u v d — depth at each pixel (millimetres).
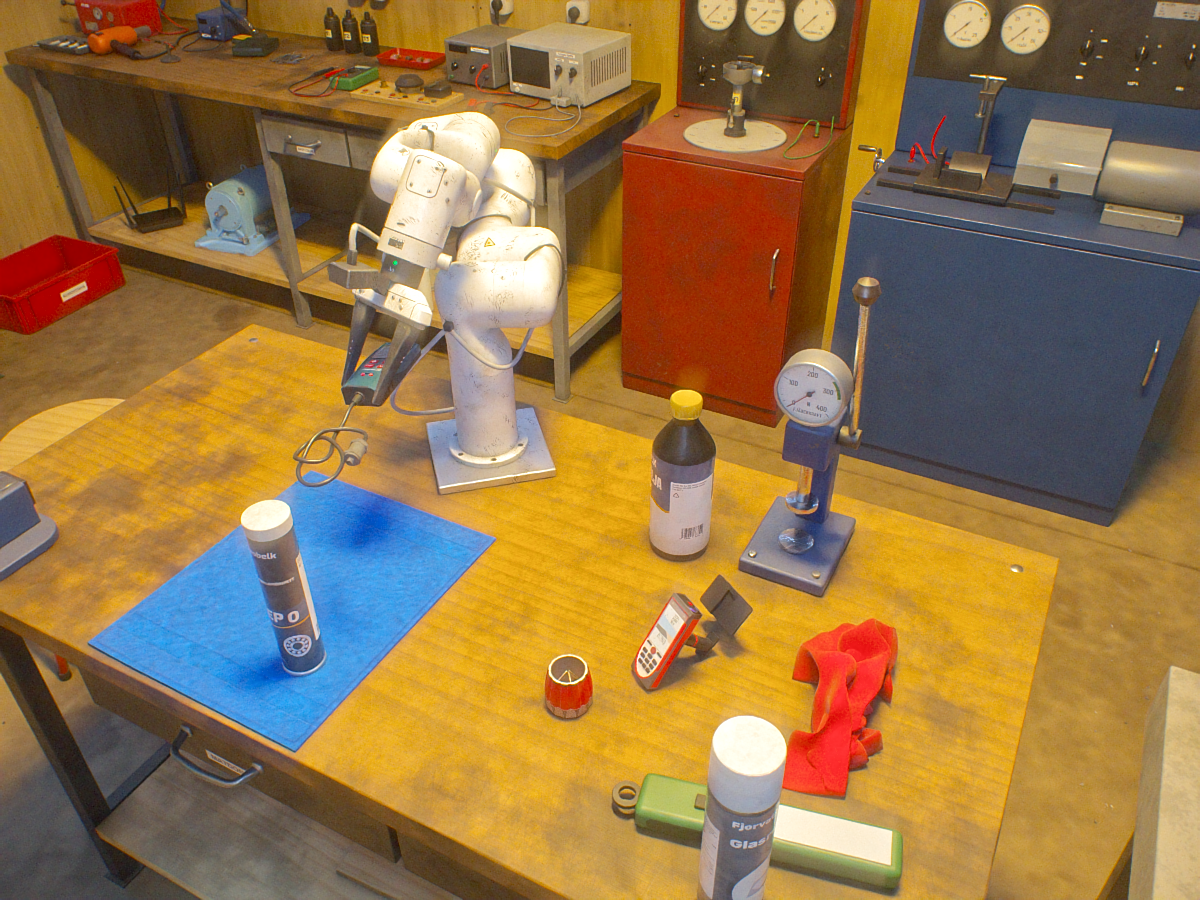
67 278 3846
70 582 1338
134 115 4374
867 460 3047
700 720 1140
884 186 2689
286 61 3498
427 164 1157
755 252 2879
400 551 1376
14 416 3303
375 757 1103
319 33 3818
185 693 1174
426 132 1330
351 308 3911
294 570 1106
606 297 3554
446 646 1237
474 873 1122
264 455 1573
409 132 1305
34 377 3506
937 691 1171
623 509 1454
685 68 3080
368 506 1458
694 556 1359
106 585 1333
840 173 3047
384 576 1335
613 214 3622
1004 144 2770
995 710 1147
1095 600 2551
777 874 984
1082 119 2645
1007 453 2794
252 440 1608
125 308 3930
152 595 1310
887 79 2921
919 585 1318
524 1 3339
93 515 1455
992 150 2793
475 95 3167
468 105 3007
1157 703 1235
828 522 1391
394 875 1731
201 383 1753
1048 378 2621
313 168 4213
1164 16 2437
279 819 1840
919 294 2667
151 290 4057
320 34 3819
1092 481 2718
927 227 2560
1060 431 2684
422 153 1161
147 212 4130
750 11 2887
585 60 2950
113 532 1423
